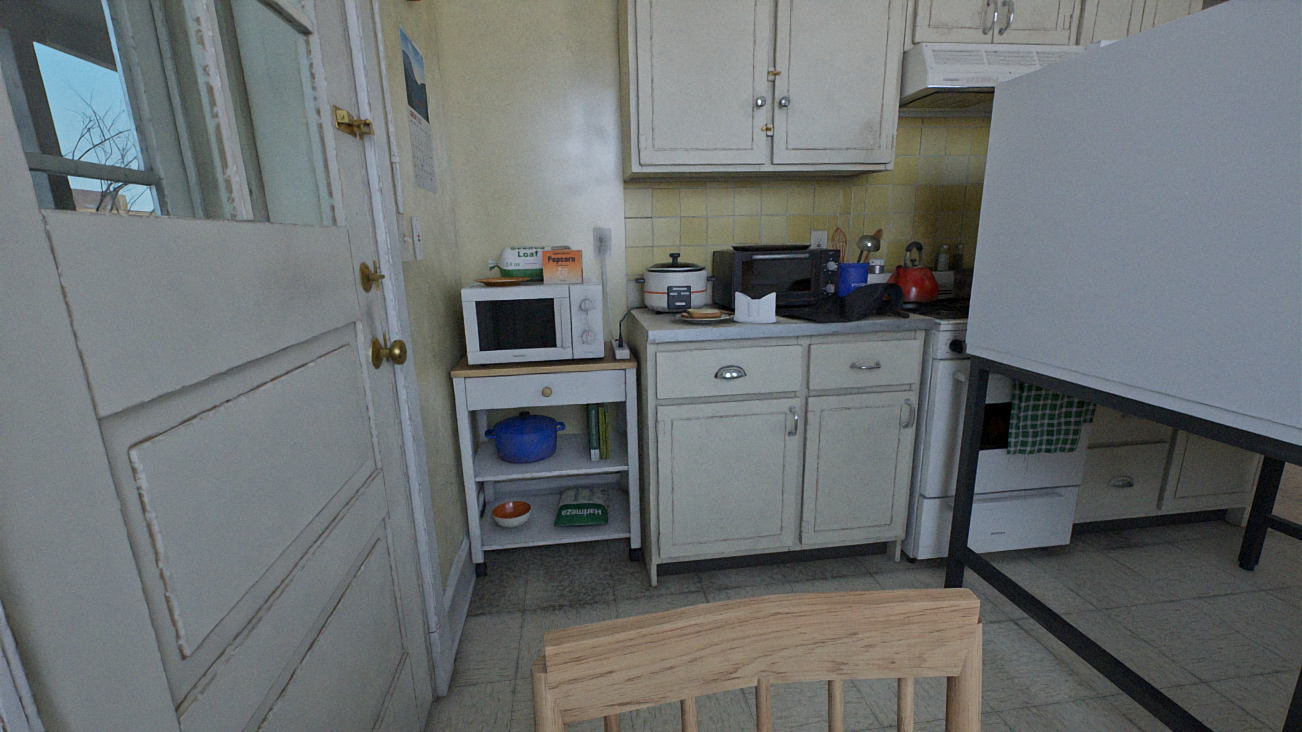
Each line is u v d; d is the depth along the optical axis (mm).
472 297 1794
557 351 1879
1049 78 1324
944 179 2332
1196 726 1115
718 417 1800
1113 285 1198
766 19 1798
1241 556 1988
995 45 1843
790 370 1798
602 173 2144
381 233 1220
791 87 1857
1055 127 1315
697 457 1825
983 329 1577
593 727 1402
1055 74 1308
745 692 1498
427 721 1432
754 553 1963
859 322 1768
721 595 1905
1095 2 1926
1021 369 1473
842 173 2181
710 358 1752
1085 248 1257
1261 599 1823
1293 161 896
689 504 1861
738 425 1818
